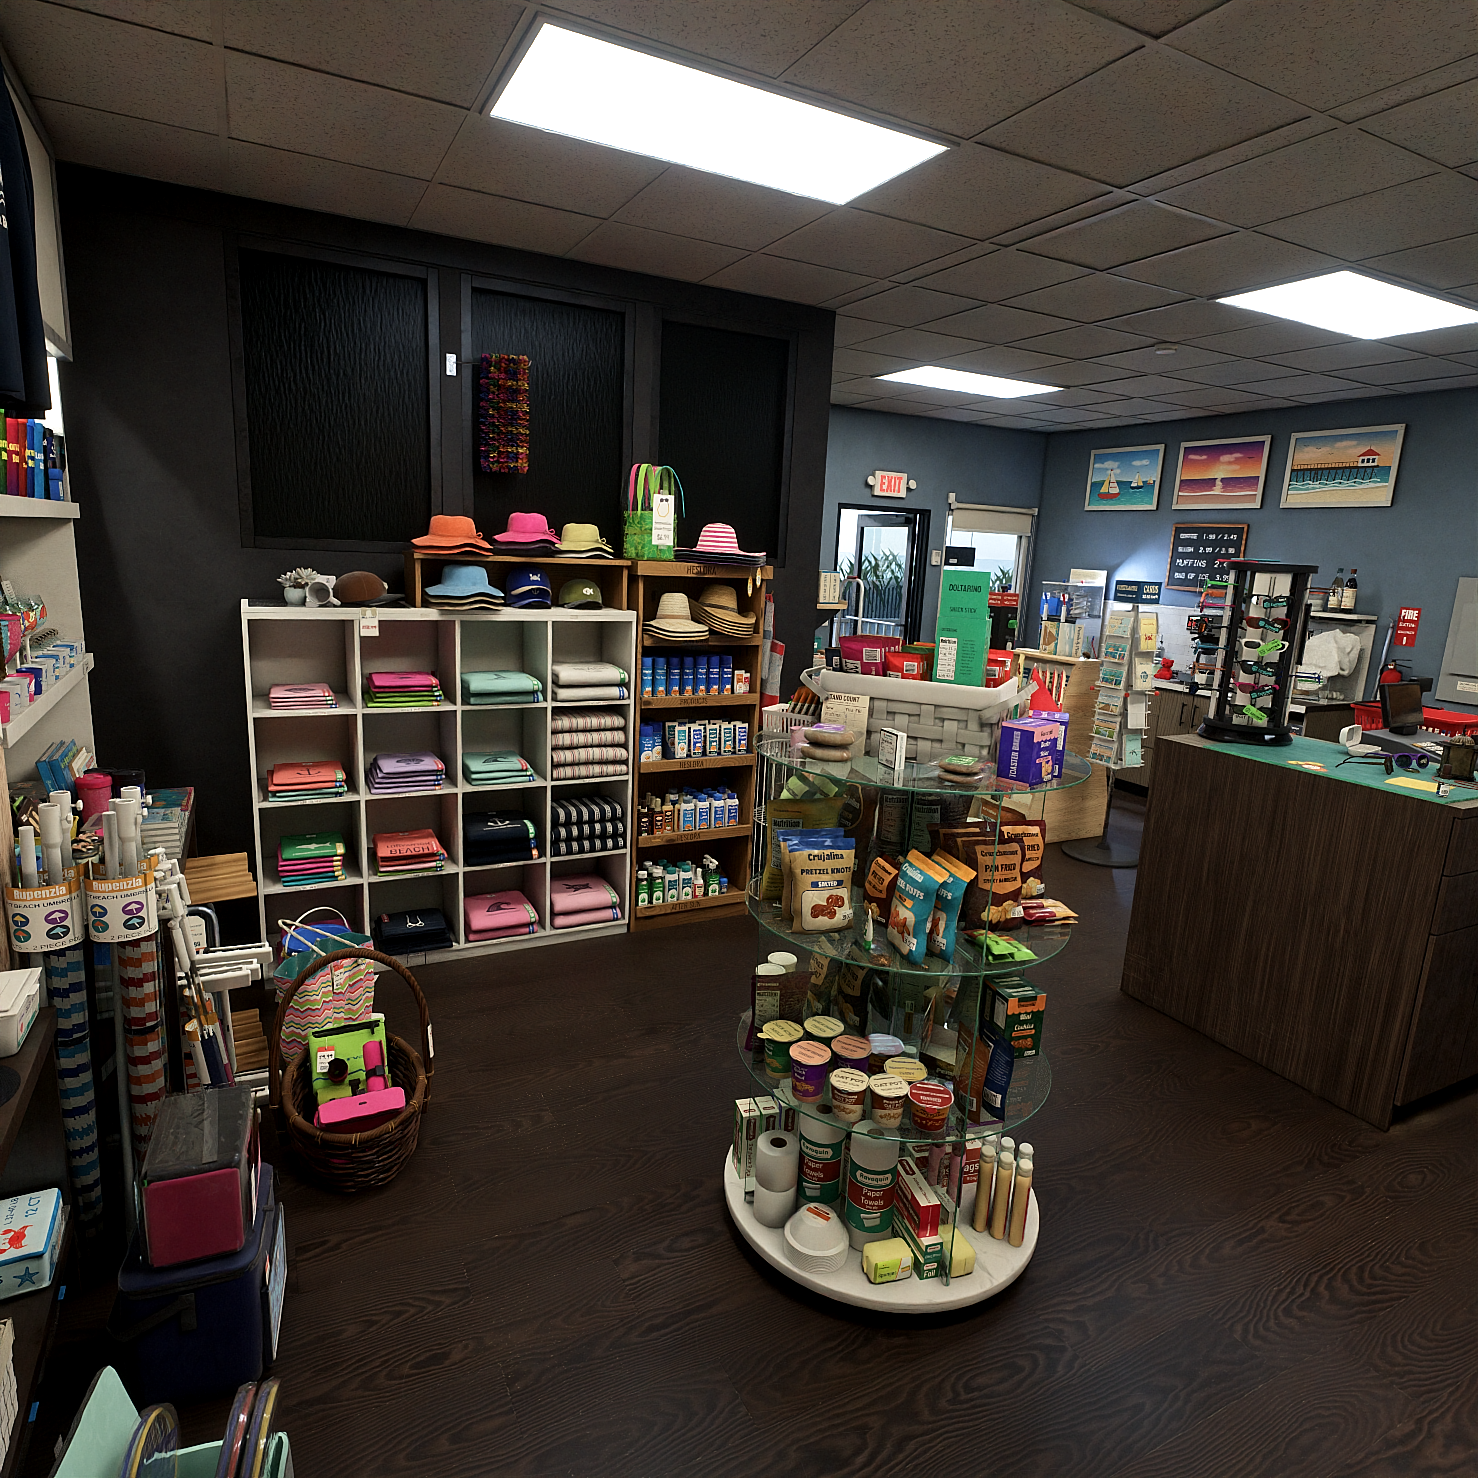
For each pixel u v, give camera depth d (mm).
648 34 2100
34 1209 1922
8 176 1862
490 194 3129
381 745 3843
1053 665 5775
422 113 2556
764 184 2910
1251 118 2360
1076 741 5675
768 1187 2243
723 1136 2740
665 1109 2857
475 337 3755
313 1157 2427
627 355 4007
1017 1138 2798
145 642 3401
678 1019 3400
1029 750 1881
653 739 4085
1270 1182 2653
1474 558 5481
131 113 2642
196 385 3314
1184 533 7146
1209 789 3394
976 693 1971
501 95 2395
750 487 4454
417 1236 2294
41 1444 1737
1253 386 5773
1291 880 3141
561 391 3955
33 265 1909
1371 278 3523
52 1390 1845
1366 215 2949
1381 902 2891
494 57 2240
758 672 4164
